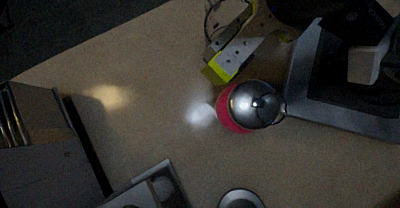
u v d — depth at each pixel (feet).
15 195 0.472
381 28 0.325
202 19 0.986
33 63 4.103
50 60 0.954
